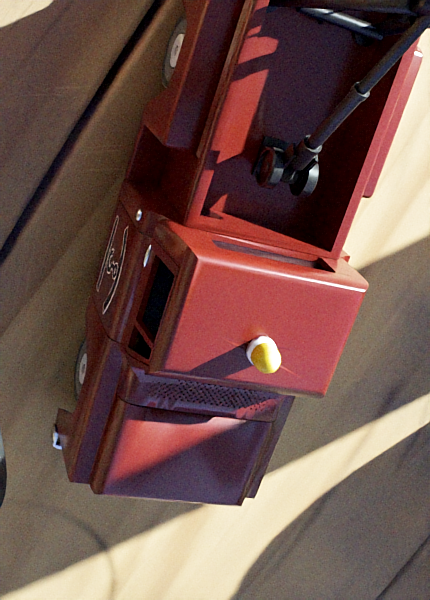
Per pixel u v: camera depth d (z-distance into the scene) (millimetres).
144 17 175
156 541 225
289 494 232
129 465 170
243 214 166
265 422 176
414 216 206
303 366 156
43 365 193
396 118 161
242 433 175
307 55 155
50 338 190
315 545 244
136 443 168
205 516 227
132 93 172
